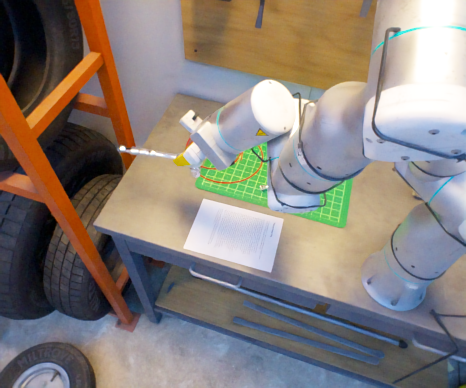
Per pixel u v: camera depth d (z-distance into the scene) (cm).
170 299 160.0
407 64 31.8
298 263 97.1
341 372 146.3
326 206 107.8
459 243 66.8
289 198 66.1
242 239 100.8
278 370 164.6
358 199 109.9
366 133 34.9
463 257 99.3
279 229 103.0
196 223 103.5
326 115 43.0
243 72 121.5
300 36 104.0
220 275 108.1
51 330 172.3
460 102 29.9
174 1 110.0
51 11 96.7
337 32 99.9
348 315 101.7
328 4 95.1
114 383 159.9
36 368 154.9
